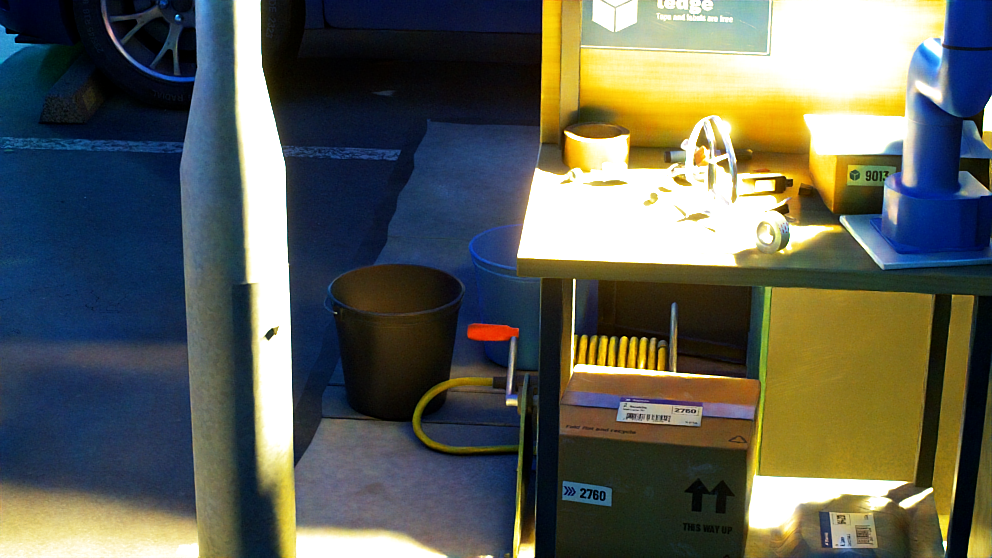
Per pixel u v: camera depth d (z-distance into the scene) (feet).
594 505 10.347
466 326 16.192
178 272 17.165
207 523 10.480
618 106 10.758
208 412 10.223
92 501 13.467
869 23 10.477
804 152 10.757
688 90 10.693
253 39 9.668
